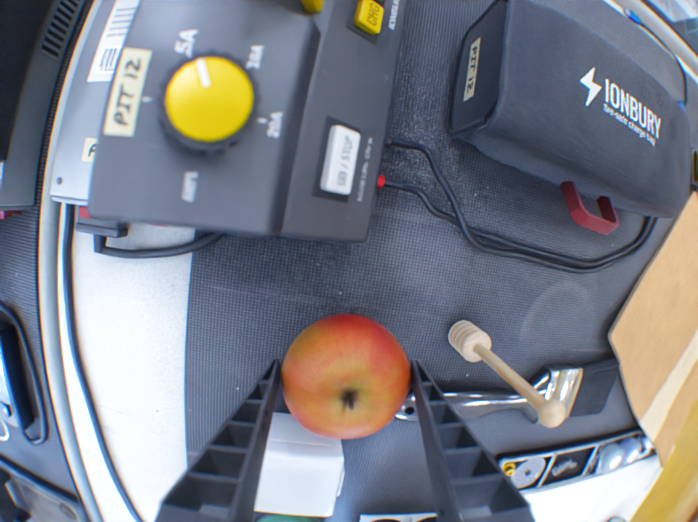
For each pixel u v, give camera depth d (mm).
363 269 211
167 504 85
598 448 263
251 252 201
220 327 205
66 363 198
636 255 241
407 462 238
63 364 213
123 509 222
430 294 219
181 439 218
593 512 283
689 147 161
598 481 270
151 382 209
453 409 137
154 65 90
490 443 247
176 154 102
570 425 258
